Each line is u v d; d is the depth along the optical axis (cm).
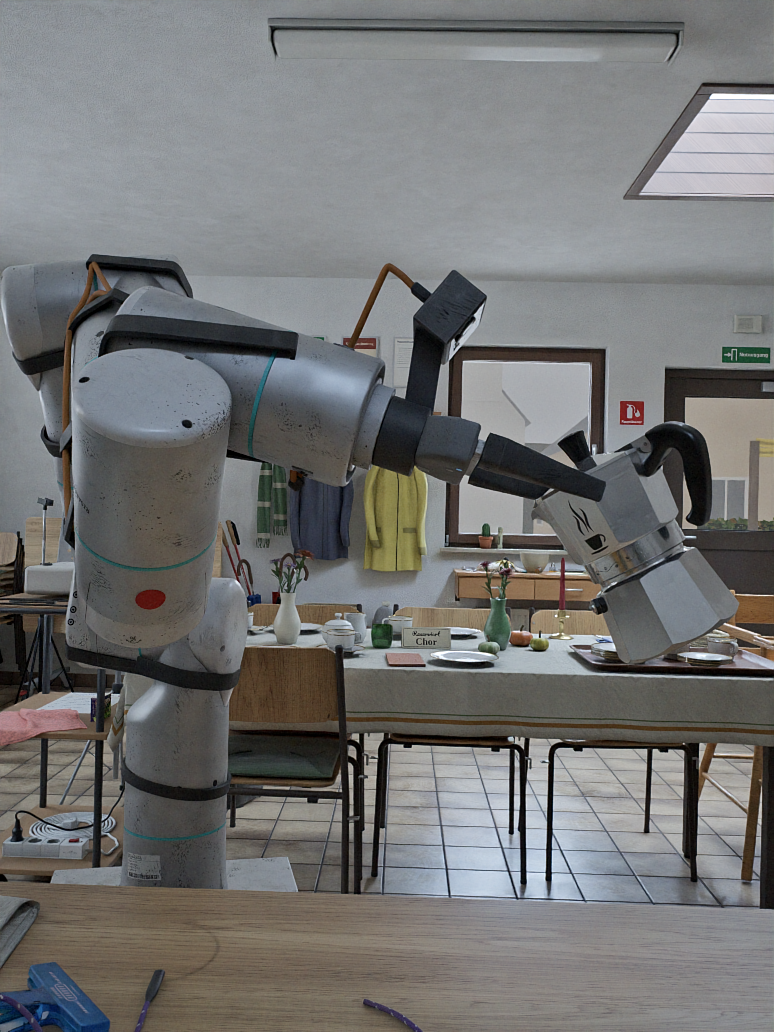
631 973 79.8
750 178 405.8
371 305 66.0
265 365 61.5
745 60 288.8
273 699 224.8
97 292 82.0
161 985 75.8
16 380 572.4
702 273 536.3
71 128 353.3
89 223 470.7
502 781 387.5
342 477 63.5
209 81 311.9
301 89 316.1
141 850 105.1
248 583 567.5
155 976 75.7
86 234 489.8
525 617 550.9
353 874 283.3
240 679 224.3
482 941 85.1
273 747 252.4
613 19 267.1
